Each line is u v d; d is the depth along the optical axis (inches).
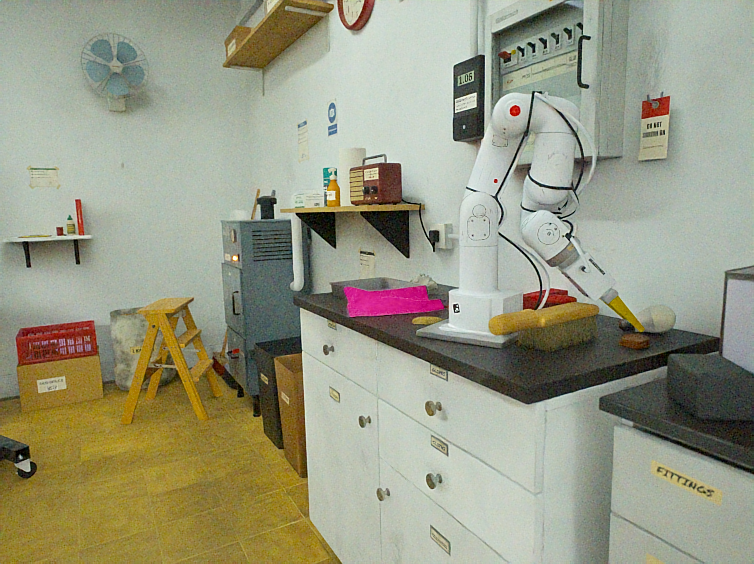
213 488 82.39
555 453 31.50
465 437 36.64
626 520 27.50
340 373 55.44
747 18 36.68
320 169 104.95
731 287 27.00
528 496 31.58
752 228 37.60
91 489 82.96
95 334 122.58
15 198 122.08
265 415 99.45
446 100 67.28
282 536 69.81
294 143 116.37
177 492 81.46
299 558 65.29
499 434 33.41
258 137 139.37
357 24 83.47
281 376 86.84
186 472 87.70
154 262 138.76
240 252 105.15
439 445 39.51
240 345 110.10
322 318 57.99
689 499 24.24
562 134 38.28
